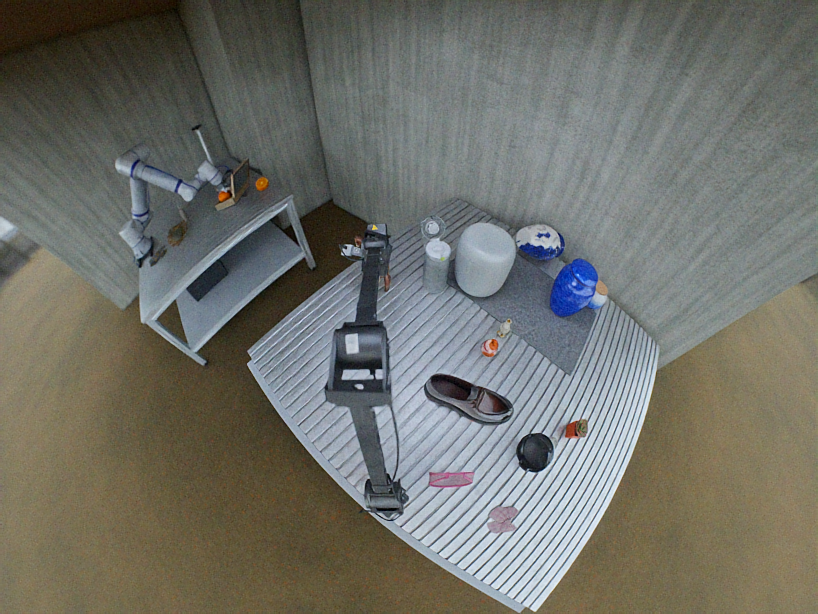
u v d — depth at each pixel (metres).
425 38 0.733
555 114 0.705
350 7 0.714
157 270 1.143
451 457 0.693
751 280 0.395
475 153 1.140
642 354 0.840
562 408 0.754
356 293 1.010
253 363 0.847
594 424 0.715
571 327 0.921
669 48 0.249
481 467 0.670
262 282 1.678
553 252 1.001
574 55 0.459
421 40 0.752
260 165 1.697
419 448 0.710
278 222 2.311
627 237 0.823
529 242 0.981
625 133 0.545
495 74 0.725
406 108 1.169
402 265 1.085
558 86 0.599
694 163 0.403
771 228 0.280
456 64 0.784
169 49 0.844
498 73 0.713
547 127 0.777
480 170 1.200
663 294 0.796
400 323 0.940
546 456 0.598
